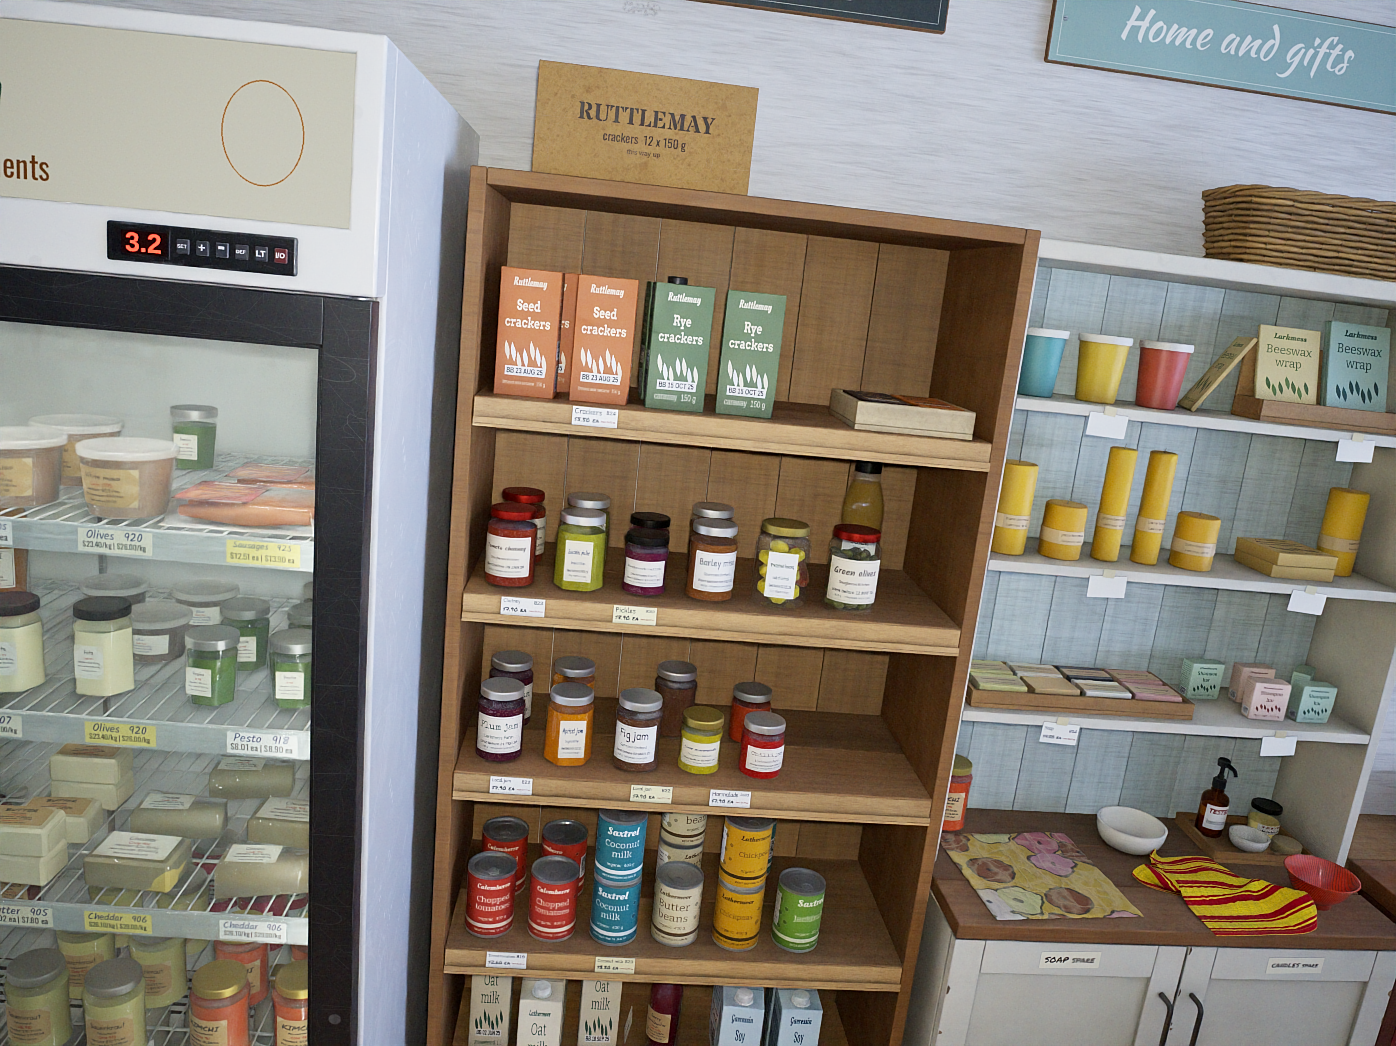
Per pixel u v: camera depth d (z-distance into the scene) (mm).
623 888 1614
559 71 1369
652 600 1514
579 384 1445
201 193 1000
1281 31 1692
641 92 1388
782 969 1638
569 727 1552
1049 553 1696
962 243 1517
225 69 976
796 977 1644
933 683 1635
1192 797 1998
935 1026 1642
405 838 1493
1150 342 1653
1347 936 1646
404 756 1429
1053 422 1806
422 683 1540
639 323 1715
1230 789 2001
